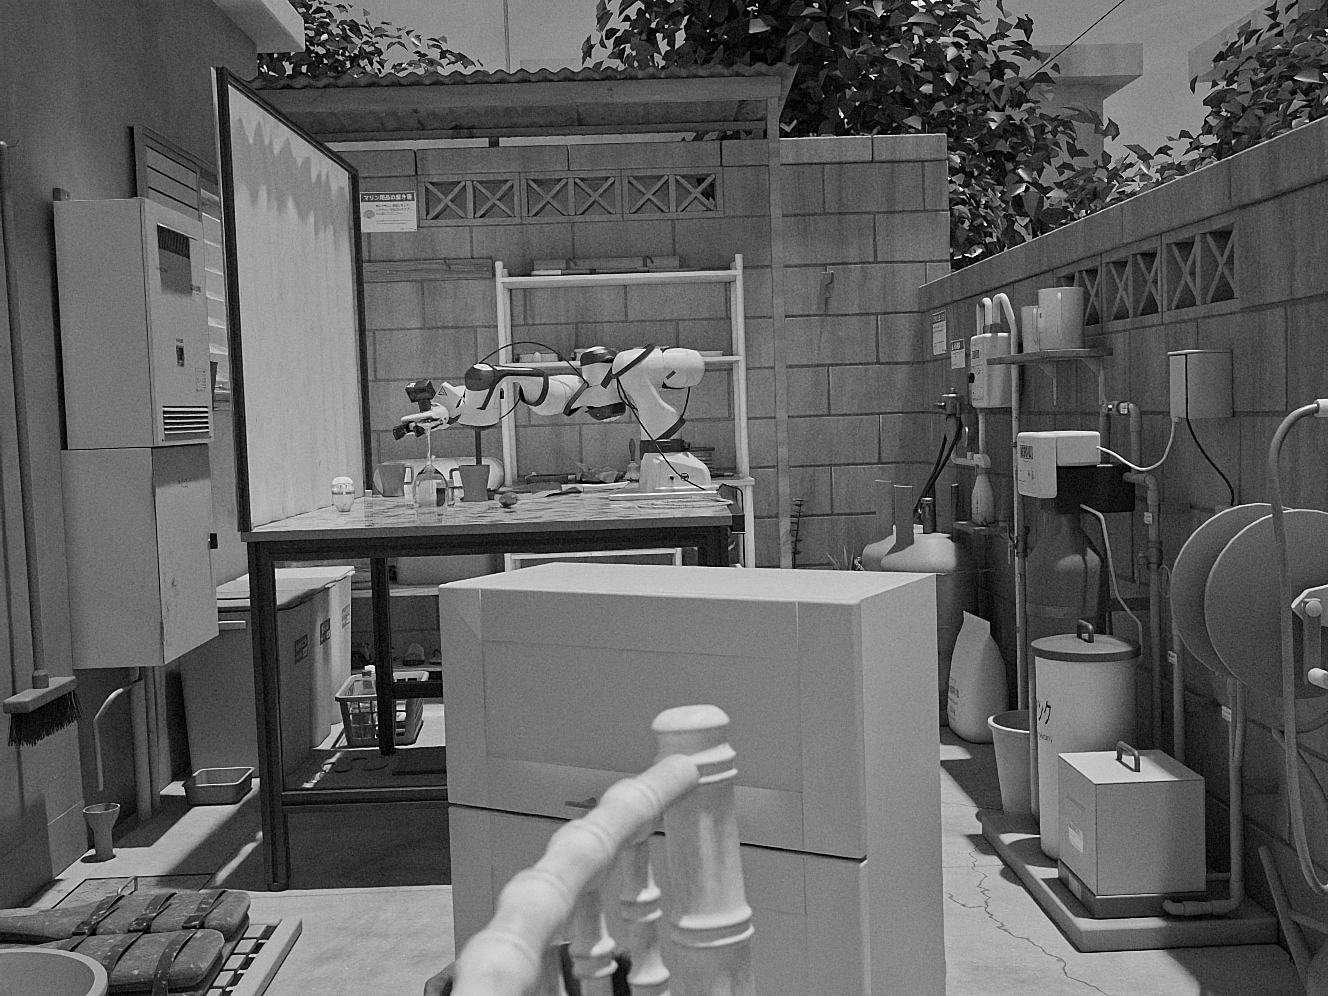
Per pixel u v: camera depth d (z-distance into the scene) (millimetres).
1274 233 2612
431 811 3804
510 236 5632
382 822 3716
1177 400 2858
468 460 5257
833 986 2106
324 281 4034
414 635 5716
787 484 5193
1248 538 2148
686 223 5651
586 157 5608
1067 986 2536
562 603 2302
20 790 3191
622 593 2244
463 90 5072
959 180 6380
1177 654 2939
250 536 3135
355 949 2831
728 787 591
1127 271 3414
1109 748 2991
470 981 365
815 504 5735
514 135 5650
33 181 3383
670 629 2203
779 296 5151
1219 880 2836
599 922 489
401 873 3294
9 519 3185
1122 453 3457
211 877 3315
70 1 3656
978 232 6446
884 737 2153
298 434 3698
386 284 5629
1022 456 3293
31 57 3397
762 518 5736
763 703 2139
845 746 2069
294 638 4256
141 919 2694
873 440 5726
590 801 2284
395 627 5711
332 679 4908
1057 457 3185
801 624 2091
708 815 584
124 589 3505
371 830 3647
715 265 5664
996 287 4569
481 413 3936
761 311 5681
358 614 5703
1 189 3081
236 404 3118
